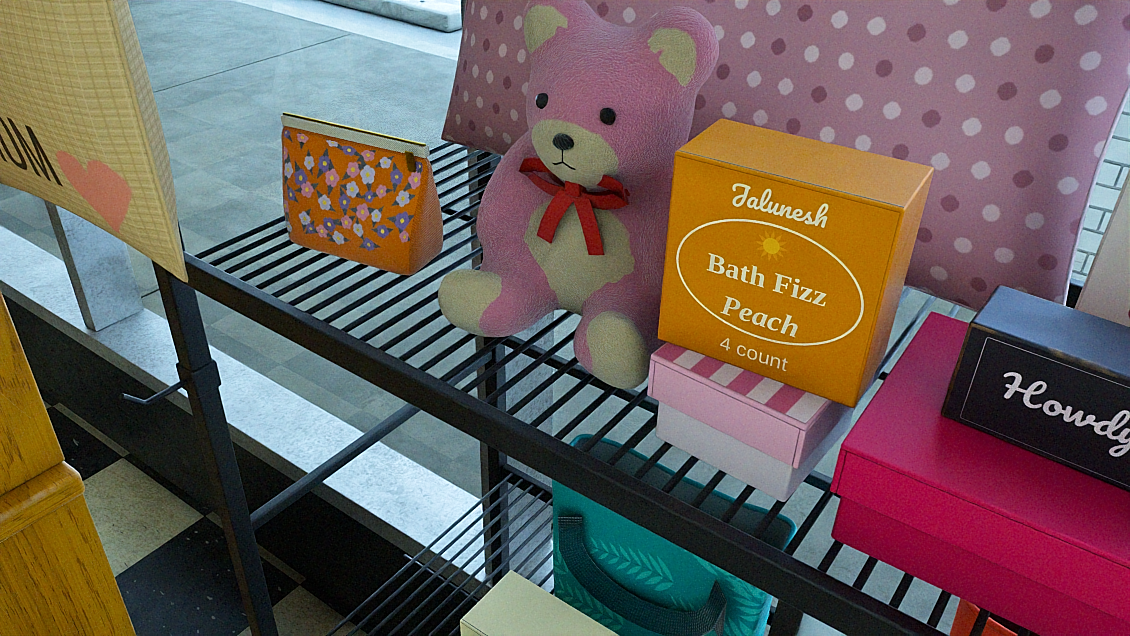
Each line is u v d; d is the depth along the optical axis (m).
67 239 1.777
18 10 0.442
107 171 0.480
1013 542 0.353
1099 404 0.350
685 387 0.433
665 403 0.447
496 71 0.683
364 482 1.543
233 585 1.782
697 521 0.418
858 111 0.529
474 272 0.512
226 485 0.734
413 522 1.469
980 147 0.510
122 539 1.875
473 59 0.708
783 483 0.425
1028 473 0.367
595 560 0.846
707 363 0.433
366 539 1.564
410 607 1.580
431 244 0.596
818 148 0.401
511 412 0.483
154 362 1.813
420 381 0.502
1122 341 0.359
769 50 0.551
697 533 0.419
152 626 1.699
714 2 0.567
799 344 0.406
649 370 0.444
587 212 0.490
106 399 2.027
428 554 1.431
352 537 1.594
